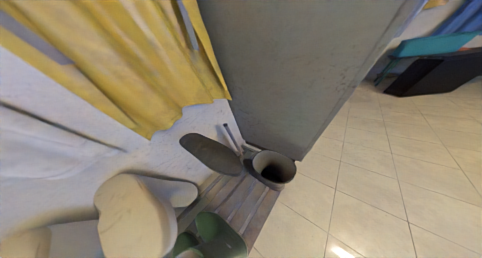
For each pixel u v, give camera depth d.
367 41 0.181
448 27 1.133
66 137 0.210
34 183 0.228
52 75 0.175
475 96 1.026
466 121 0.806
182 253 0.214
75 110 0.230
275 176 0.582
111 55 0.199
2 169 0.163
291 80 0.301
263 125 0.560
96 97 0.215
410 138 0.759
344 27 0.183
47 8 0.146
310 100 0.315
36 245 0.196
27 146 0.181
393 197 0.511
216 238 0.328
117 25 0.209
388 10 0.151
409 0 0.139
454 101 1.013
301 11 0.195
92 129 0.259
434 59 0.931
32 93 0.190
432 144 0.698
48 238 0.211
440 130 0.776
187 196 0.457
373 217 0.467
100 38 0.183
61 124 0.224
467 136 0.707
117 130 0.293
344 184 0.587
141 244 0.185
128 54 0.227
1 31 0.139
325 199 0.545
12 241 0.198
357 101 1.279
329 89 0.267
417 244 0.393
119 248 0.182
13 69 0.171
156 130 0.337
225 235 0.359
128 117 0.278
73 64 0.186
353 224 0.459
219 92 0.463
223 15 0.270
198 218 0.455
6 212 0.218
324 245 0.424
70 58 0.178
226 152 0.326
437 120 0.856
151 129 0.329
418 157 0.645
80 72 0.192
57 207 0.267
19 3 0.132
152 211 0.220
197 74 0.336
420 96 1.166
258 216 0.472
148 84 0.256
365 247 0.405
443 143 0.692
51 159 0.199
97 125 0.262
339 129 0.940
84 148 0.233
